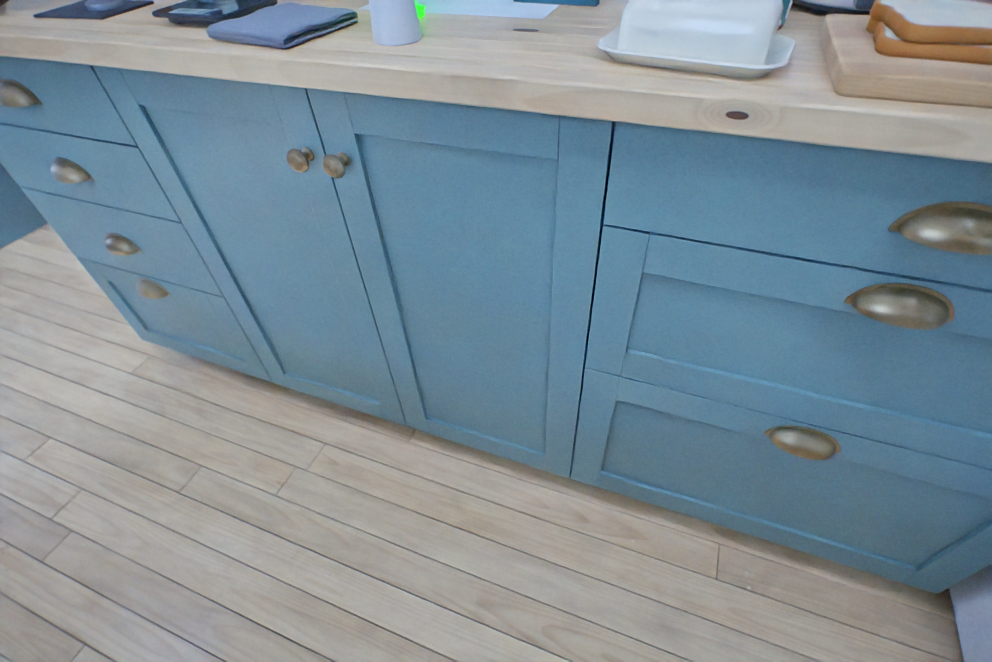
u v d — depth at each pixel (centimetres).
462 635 95.2
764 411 72.7
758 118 45.1
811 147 47.2
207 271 103.4
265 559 107.0
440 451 124.7
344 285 89.2
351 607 99.5
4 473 124.8
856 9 59.5
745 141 49.0
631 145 53.4
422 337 92.6
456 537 108.9
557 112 51.5
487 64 53.9
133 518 114.9
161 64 66.7
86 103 81.3
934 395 61.4
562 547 106.4
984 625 83.1
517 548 106.7
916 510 76.2
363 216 75.6
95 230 109.1
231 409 136.8
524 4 73.1
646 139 52.4
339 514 113.7
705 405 76.3
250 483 120.2
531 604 98.6
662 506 100.8
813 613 95.7
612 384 80.9
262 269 96.8
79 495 119.6
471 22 67.0
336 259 85.0
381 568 104.8
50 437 133.0
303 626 97.4
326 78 58.8
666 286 65.1
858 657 89.9
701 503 95.4
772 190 51.2
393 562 105.6
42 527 114.2
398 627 96.6
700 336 68.6
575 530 109.1
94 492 120.1
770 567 101.6
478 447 112.1
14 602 102.6
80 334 160.9
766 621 94.7
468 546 107.4
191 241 97.9
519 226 67.2
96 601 102.1
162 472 123.3
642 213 58.4
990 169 43.3
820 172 48.4
